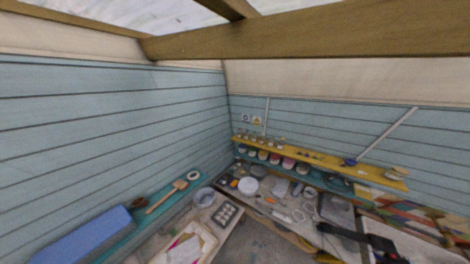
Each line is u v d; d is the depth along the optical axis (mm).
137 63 538
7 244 438
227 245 1398
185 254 865
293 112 886
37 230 484
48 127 415
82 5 321
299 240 1352
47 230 507
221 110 1139
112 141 570
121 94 533
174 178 981
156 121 698
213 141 1223
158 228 1051
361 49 209
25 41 339
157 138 740
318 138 912
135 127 627
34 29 343
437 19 159
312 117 835
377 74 558
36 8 331
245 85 965
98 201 615
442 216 773
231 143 1557
